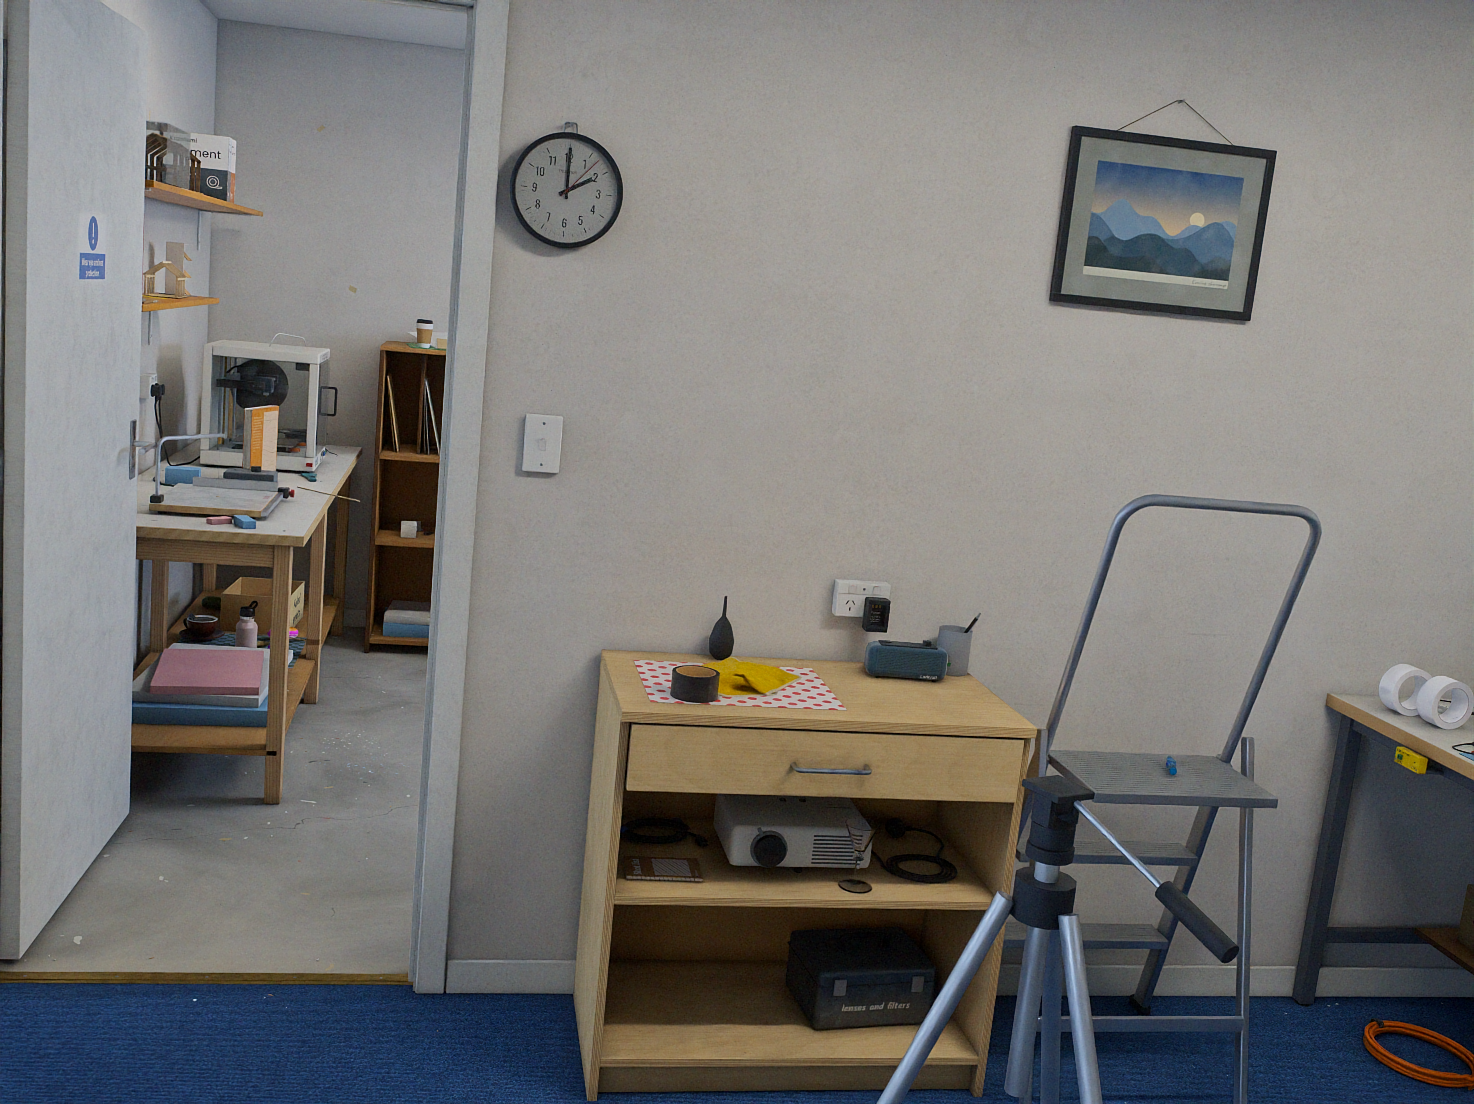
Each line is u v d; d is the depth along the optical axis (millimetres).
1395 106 3085
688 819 3070
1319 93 3049
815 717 2642
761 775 2638
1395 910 3473
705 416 2946
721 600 3026
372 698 5104
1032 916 1541
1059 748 3232
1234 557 3219
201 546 3875
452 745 2968
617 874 2746
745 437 2969
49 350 2930
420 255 5853
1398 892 3465
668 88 2811
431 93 5743
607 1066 2712
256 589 5479
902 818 3169
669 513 2971
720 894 2700
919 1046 1589
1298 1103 2965
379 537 5673
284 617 3938
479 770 3003
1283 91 3034
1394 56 3063
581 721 3022
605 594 2980
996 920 1561
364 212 5784
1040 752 2811
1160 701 3254
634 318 2883
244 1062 2736
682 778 2612
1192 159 3015
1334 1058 3170
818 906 2727
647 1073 2763
